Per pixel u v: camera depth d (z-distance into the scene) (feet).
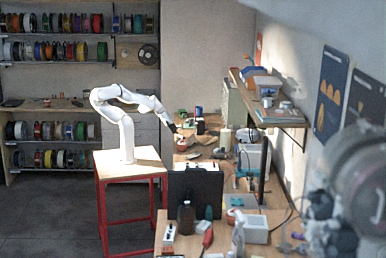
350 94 5.004
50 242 10.959
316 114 6.246
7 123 13.241
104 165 9.640
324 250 3.482
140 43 13.336
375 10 1.044
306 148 6.750
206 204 6.428
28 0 12.038
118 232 11.481
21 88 13.784
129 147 9.634
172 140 12.409
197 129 10.325
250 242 5.989
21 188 13.611
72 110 12.772
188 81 11.789
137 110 12.847
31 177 14.351
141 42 13.394
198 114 11.715
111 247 10.846
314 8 1.516
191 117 11.658
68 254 10.519
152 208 11.362
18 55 12.678
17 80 13.683
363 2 1.112
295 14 1.764
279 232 6.297
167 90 11.860
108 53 13.481
